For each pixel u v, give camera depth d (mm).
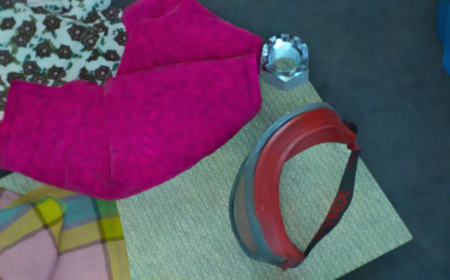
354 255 967
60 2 1084
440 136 1027
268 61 1034
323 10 1101
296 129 954
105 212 994
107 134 1018
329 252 969
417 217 987
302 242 975
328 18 1096
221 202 997
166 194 1003
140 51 1050
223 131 1008
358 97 1051
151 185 989
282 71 1025
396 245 970
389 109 1043
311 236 978
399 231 977
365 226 980
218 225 986
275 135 947
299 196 997
